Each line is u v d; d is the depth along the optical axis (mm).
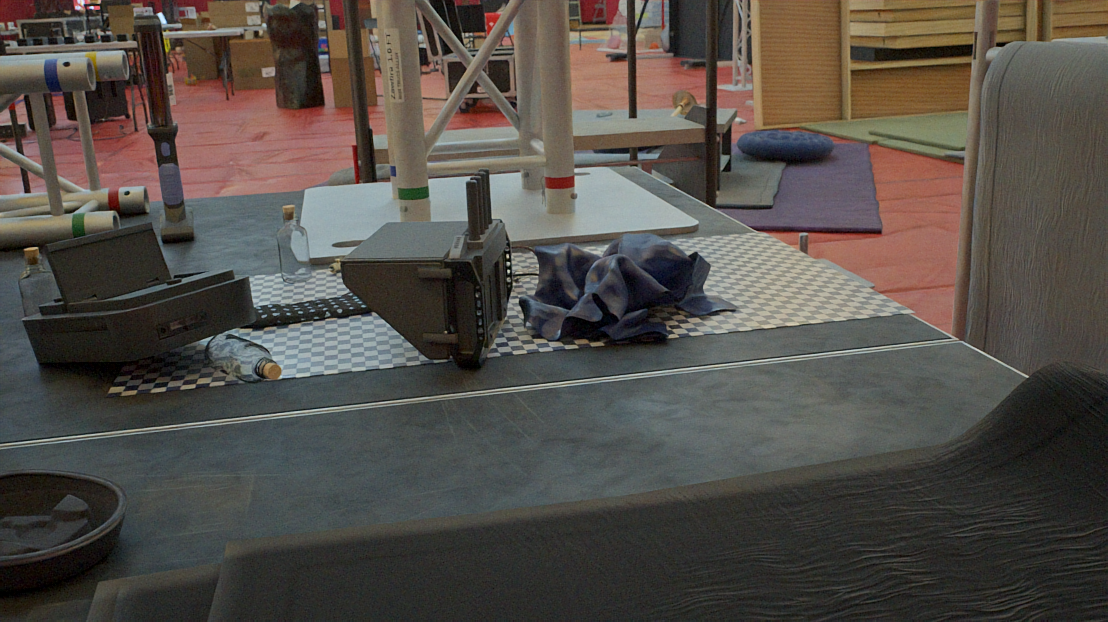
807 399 926
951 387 940
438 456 840
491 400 953
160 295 1011
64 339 1044
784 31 7314
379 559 665
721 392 950
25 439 907
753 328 1123
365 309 1232
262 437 891
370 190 1990
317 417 930
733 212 4612
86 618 634
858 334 1093
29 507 753
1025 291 1728
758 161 5845
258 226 1753
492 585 630
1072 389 773
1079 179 1579
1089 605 593
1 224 1629
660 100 9617
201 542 719
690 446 840
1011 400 781
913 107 7698
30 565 650
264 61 12775
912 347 1047
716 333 1112
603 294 1074
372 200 1888
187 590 645
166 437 899
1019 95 1692
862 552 651
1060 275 1631
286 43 10009
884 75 7587
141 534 734
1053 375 784
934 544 657
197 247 1615
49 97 9324
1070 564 633
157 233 1729
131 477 824
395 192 1884
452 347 1021
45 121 1609
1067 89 1583
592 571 641
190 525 744
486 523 707
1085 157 1564
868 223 4252
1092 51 1563
